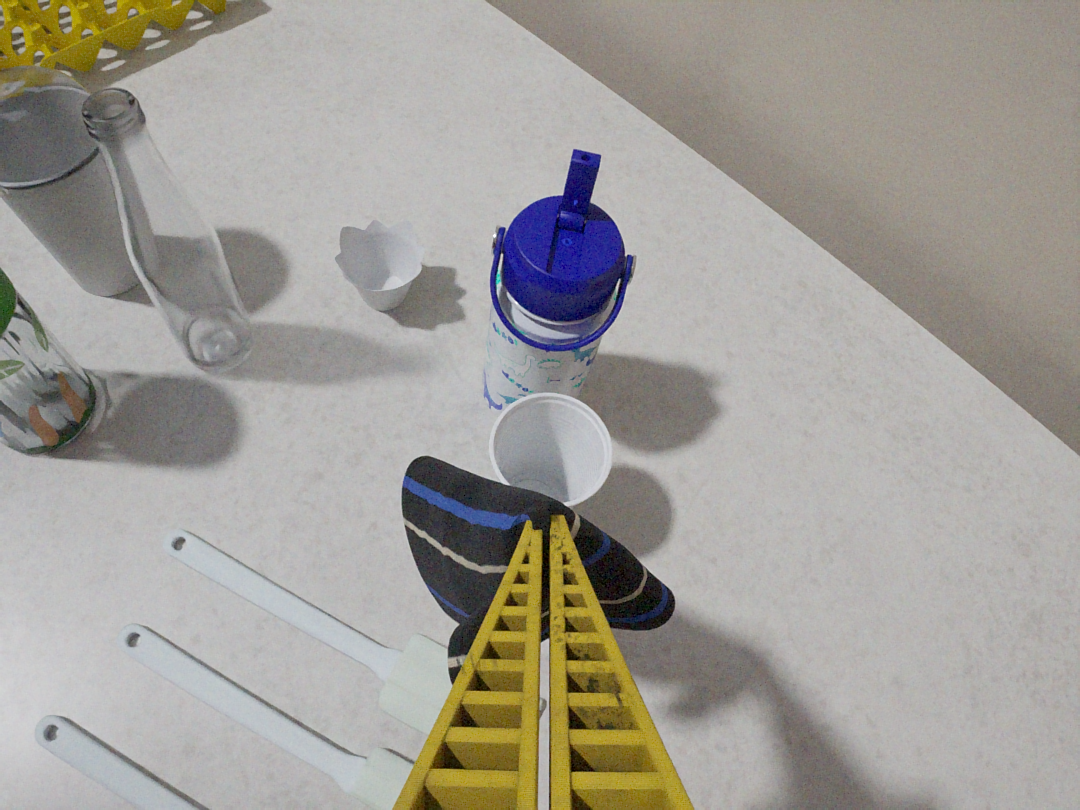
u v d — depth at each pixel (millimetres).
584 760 115
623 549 240
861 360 582
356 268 535
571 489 470
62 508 441
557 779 106
